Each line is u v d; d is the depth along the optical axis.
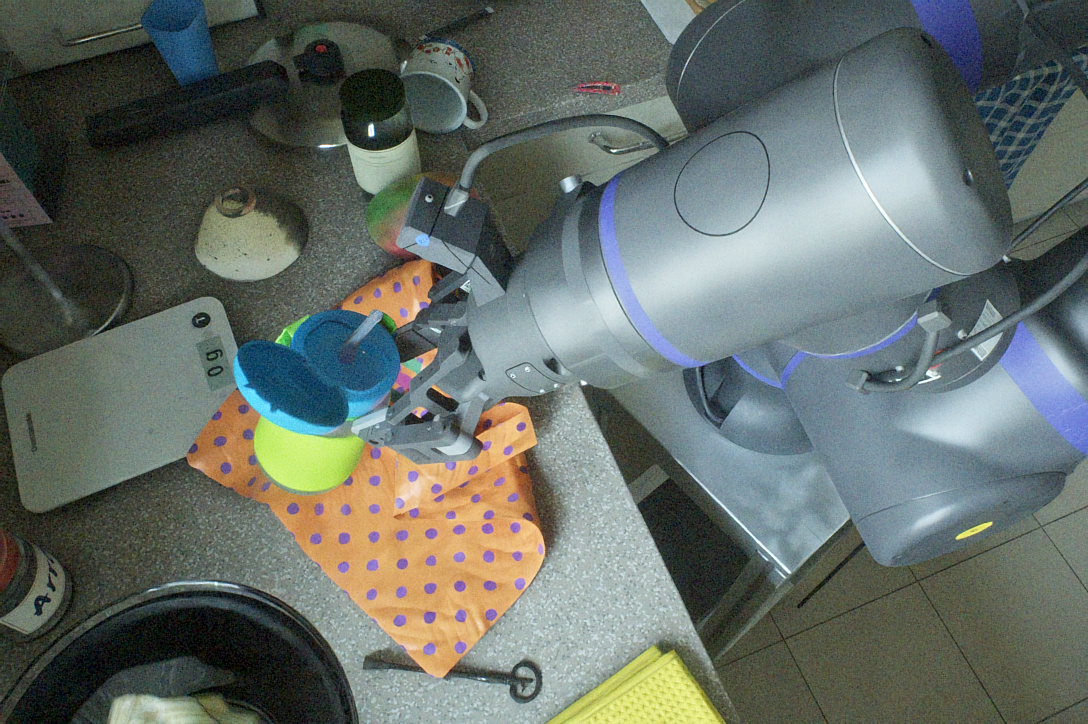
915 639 1.586
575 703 0.677
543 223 0.415
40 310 0.865
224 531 0.759
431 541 0.753
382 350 0.521
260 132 0.994
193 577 0.737
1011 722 1.511
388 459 0.787
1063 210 2.134
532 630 0.715
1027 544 1.683
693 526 1.439
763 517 0.871
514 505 0.734
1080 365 0.566
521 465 0.774
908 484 0.626
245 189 0.881
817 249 0.315
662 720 0.660
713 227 0.333
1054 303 0.585
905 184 0.290
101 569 0.740
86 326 0.857
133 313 0.880
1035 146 1.681
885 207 0.296
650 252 0.352
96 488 0.761
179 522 0.763
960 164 0.286
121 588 0.732
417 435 0.456
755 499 0.881
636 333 0.372
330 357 0.508
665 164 0.358
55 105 1.039
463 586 0.724
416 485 0.747
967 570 1.655
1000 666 1.561
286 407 0.466
